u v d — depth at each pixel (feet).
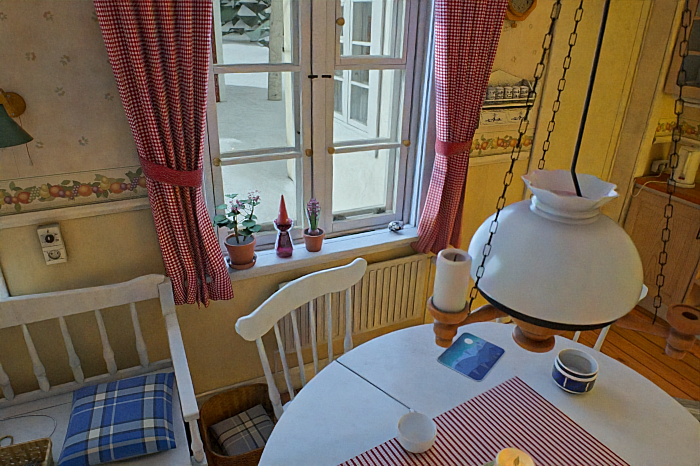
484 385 4.615
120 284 5.370
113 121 5.054
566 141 9.179
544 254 2.271
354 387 4.554
